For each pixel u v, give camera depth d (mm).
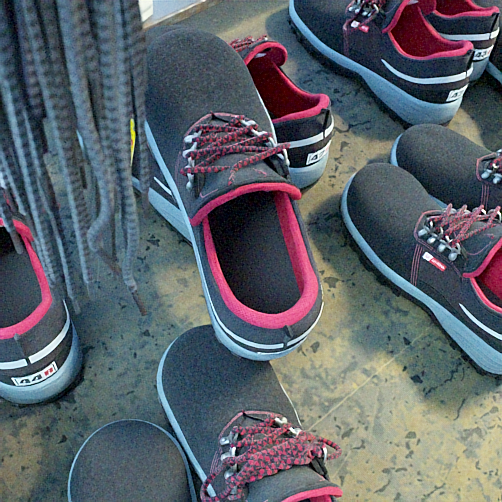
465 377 634
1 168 255
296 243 487
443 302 625
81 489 483
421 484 570
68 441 566
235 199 561
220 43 554
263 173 439
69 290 309
